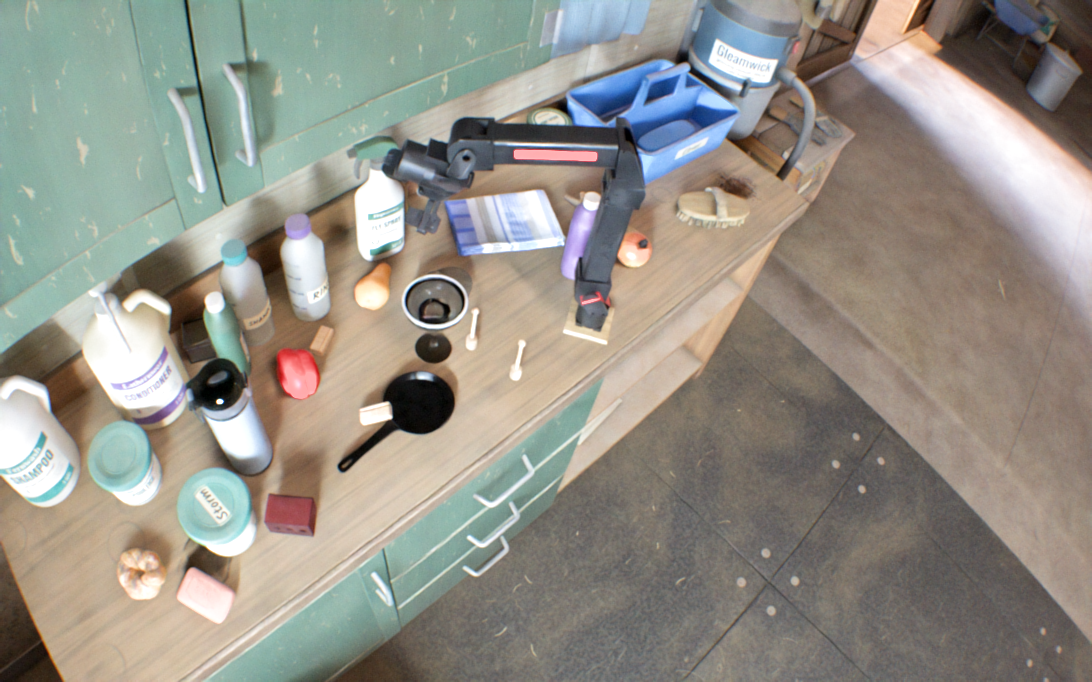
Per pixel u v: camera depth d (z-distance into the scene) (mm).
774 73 1764
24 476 865
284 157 764
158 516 1008
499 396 1247
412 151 1003
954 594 2075
